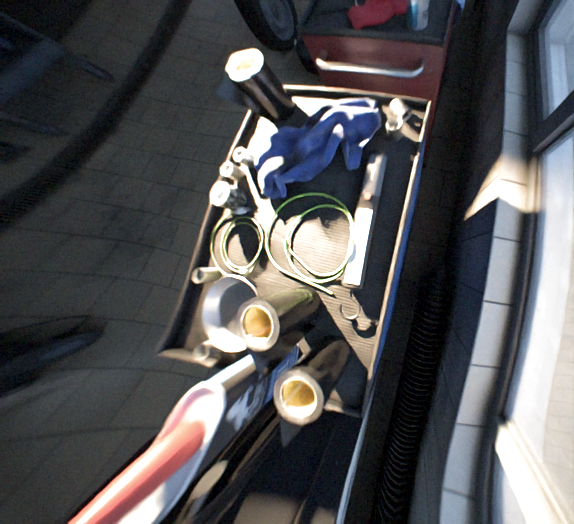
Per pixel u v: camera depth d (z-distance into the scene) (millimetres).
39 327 1219
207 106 1559
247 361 234
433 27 489
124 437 1100
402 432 696
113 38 1679
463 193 1166
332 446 477
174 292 1251
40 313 1234
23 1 1685
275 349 253
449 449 471
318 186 399
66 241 1322
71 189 1399
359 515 1015
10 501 1082
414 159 409
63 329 1213
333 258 373
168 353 319
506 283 560
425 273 1297
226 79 308
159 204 1380
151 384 1142
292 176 385
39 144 1465
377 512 665
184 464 173
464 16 1763
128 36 1691
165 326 1207
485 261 604
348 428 548
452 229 1280
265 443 447
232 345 310
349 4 511
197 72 1635
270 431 475
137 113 1541
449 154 1450
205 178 1422
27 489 1085
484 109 991
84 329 1210
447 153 1451
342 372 285
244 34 1728
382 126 424
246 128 417
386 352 1204
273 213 388
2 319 1232
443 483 455
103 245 1315
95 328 1209
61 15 1681
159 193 1398
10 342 1130
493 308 548
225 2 1806
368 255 354
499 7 971
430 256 1317
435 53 501
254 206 391
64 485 1079
